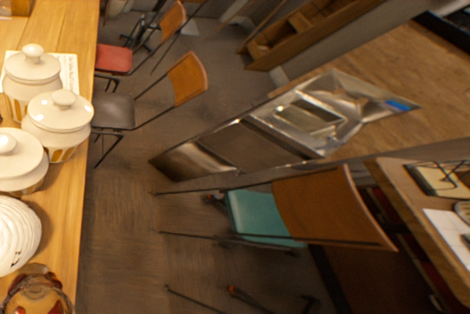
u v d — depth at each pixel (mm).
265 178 1443
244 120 727
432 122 980
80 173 402
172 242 1202
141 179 1397
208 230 1246
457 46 926
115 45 2166
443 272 518
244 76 2002
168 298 1063
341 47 1543
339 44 1558
